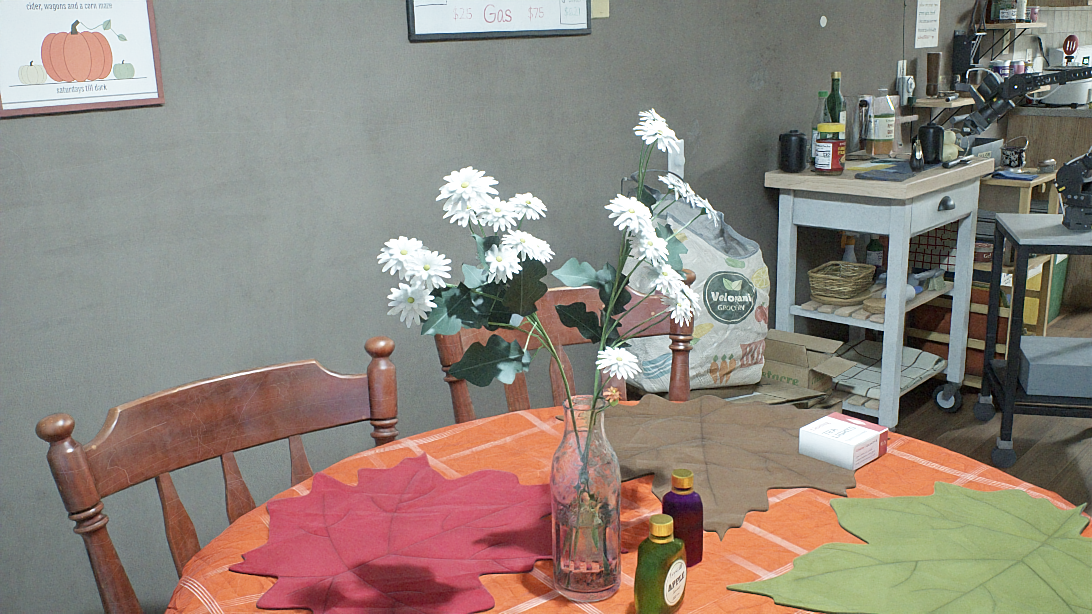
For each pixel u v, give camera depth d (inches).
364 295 85.42
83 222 67.33
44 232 65.59
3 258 63.99
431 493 51.44
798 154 121.30
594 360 109.38
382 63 82.99
